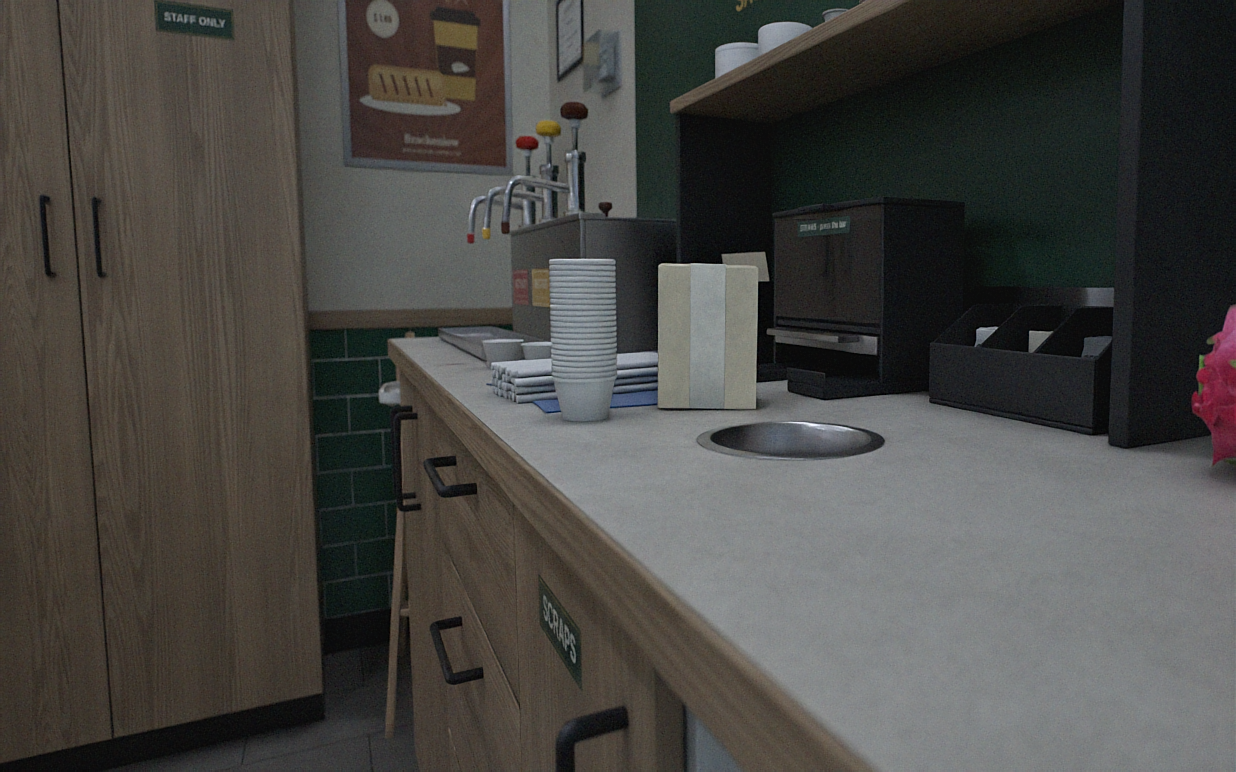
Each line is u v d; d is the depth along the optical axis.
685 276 0.795
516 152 2.830
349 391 2.620
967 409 0.801
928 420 0.747
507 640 0.770
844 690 0.255
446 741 1.285
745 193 1.423
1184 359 0.643
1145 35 0.591
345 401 2.616
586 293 0.725
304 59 2.494
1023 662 0.273
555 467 0.560
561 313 0.728
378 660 2.605
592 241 1.369
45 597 1.869
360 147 2.586
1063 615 0.311
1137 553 0.381
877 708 0.244
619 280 1.397
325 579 2.626
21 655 1.856
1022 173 0.930
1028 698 0.249
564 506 0.475
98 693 1.931
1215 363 0.508
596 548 0.421
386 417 2.680
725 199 1.404
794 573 0.357
